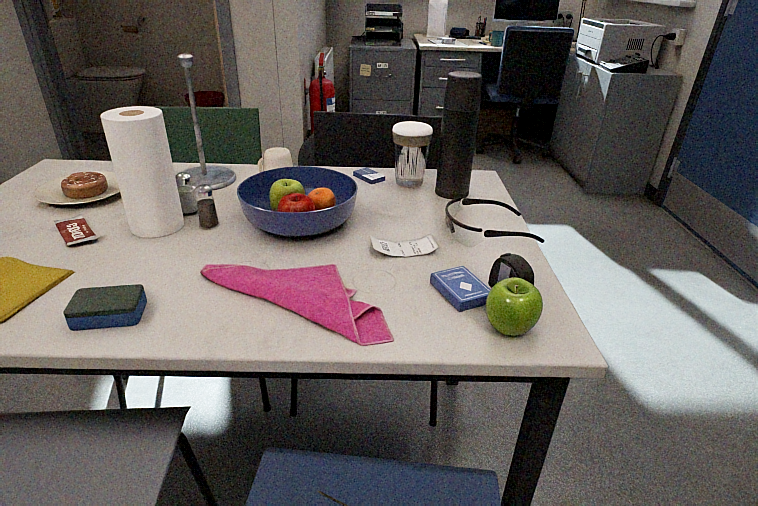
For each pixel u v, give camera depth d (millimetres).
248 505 778
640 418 1528
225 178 1174
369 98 3560
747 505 1286
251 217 920
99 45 3952
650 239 2569
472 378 734
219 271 810
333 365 665
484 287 790
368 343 690
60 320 718
